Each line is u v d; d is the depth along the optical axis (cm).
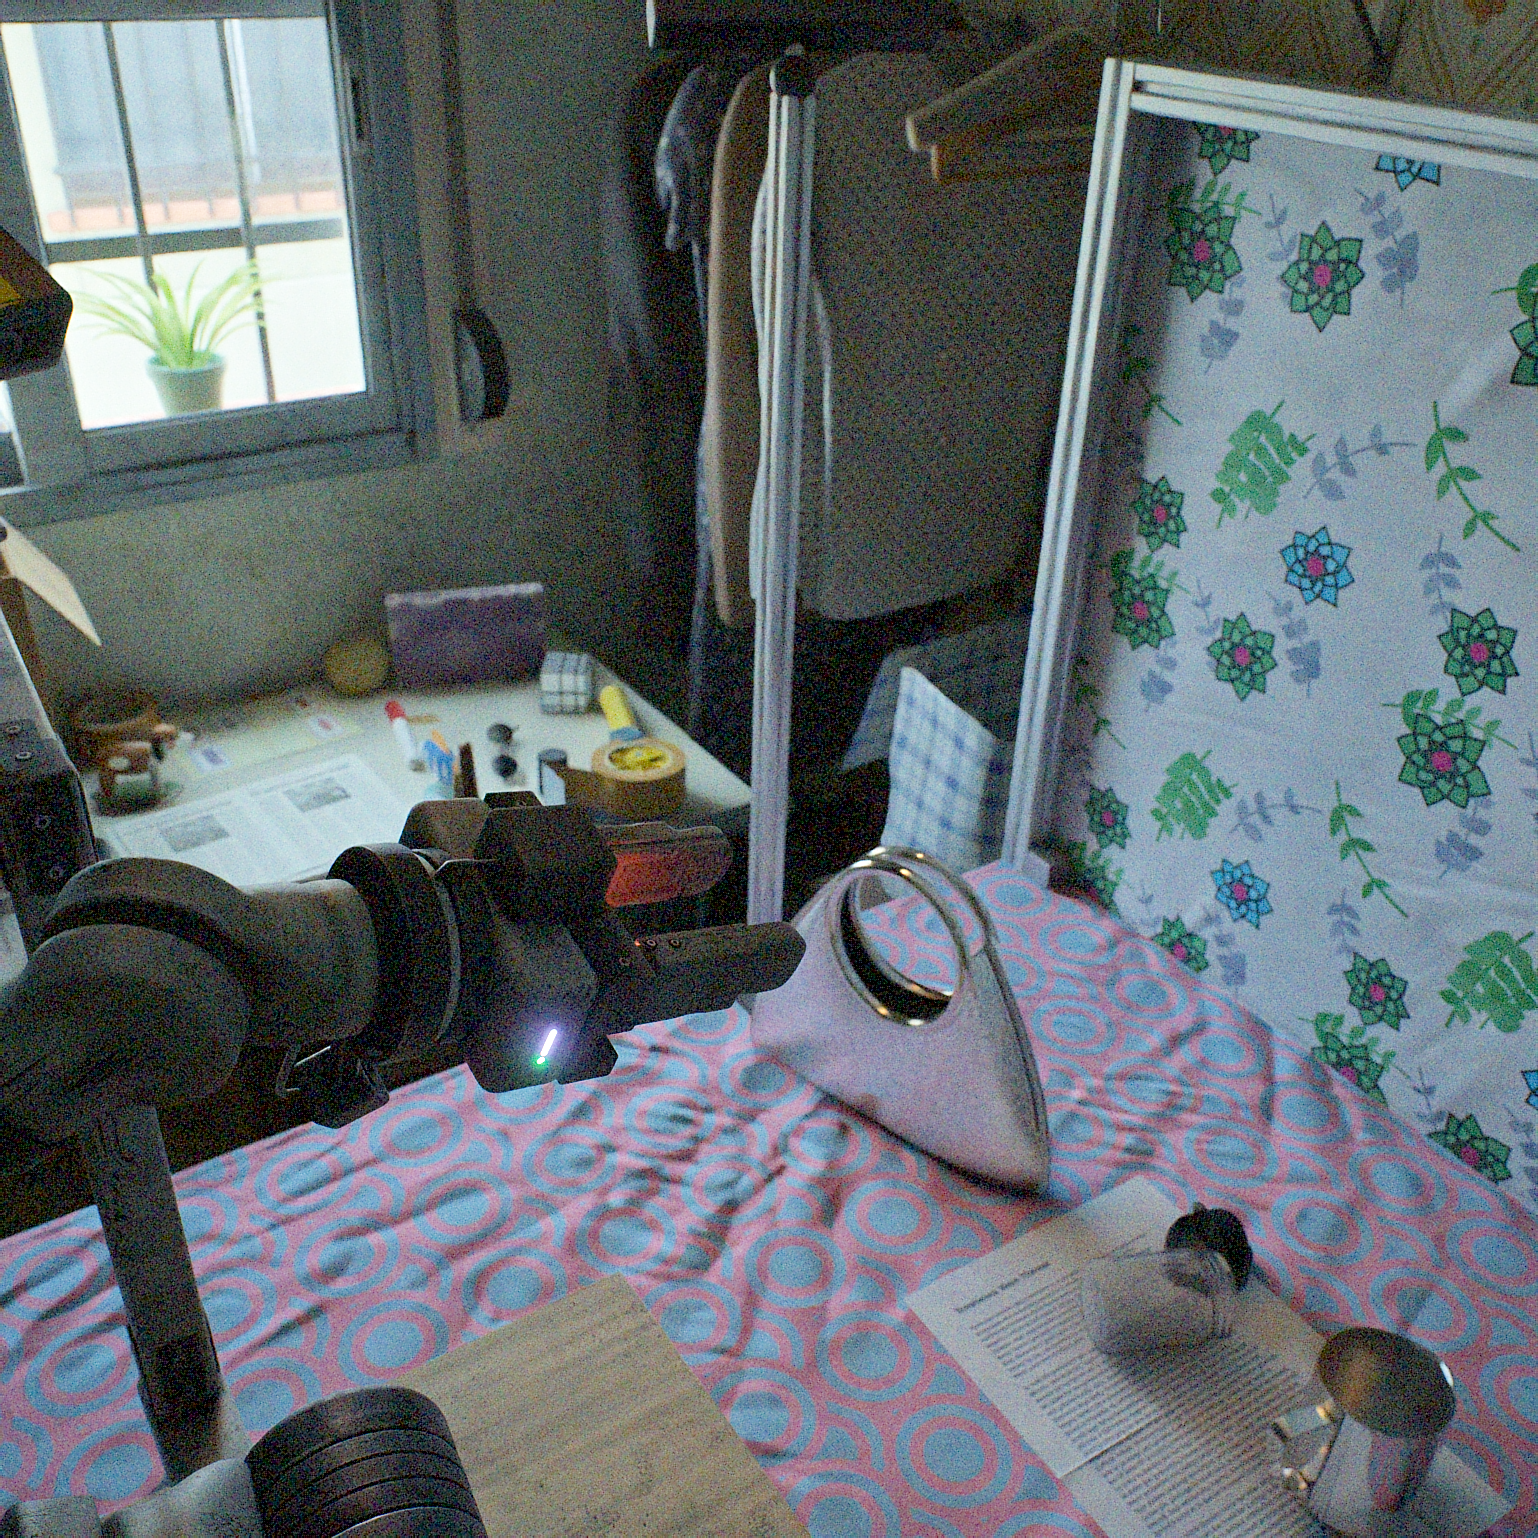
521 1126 109.7
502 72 178.3
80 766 177.1
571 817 50.2
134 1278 71.4
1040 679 130.8
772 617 105.8
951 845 169.0
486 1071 48.0
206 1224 101.0
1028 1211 104.0
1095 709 129.3
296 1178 104.8
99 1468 85.6
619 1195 104.2
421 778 176.9
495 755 181.9
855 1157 108.0
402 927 46.4
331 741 183.5
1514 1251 102.2
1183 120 105.8
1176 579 117.7
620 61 185.4
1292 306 102.4
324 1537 54.1
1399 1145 110.5
